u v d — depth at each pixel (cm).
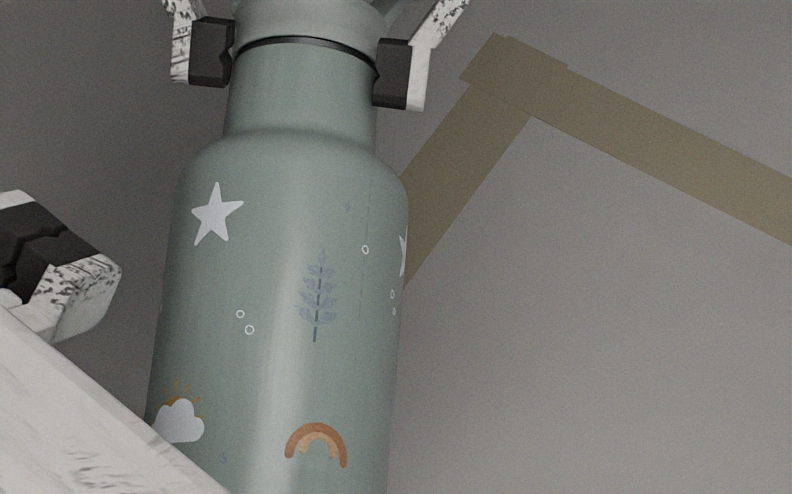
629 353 76.2
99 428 26.6
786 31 87.5
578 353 76.1
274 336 37.6
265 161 39.2
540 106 84.2
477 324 76.8
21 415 26.0
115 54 85.5
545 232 79.9
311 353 37.6
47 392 26.8
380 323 39.3
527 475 72.5
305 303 38.0
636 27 87.4
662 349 76.3
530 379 75.3
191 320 38.4
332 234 38.8
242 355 37.4
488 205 80.7
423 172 81.7
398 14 45.0
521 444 73.4
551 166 82.1
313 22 41.7
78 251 32.8
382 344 39.3
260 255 38.3
